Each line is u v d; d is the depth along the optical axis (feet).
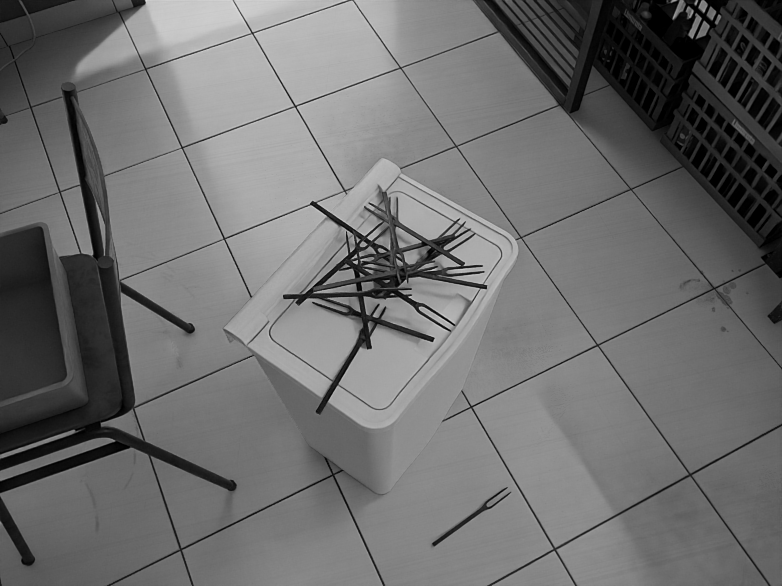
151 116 6.789
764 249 5.984
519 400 5.349
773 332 5.607
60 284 3.902
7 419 3.590
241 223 6.172
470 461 5.126
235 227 6.153
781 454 5.131
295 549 4.843
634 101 6.674
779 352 5.523
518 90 6.907
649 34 6.133
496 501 4.986
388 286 3.594
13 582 4.762
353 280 3.578
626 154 6.501
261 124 6.726
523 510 4.954
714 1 6.609
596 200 6.254
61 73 7.077
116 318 3.094
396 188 4.021
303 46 7.235
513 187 6.334
